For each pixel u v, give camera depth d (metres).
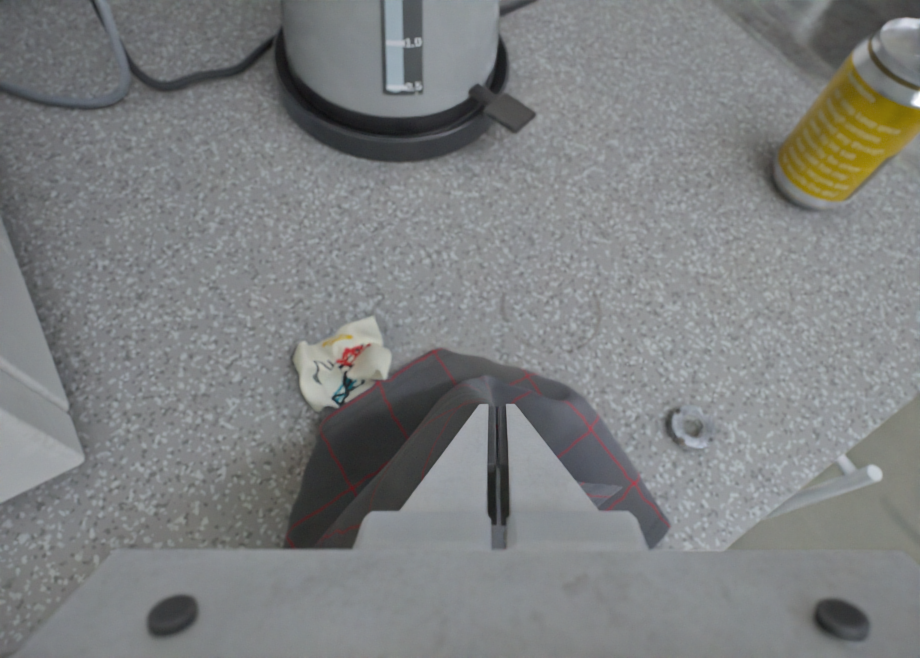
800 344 0.394
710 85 0.507
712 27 0.545
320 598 0.082
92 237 0.382
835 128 0.391
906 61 0.353
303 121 0.429
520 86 0.484
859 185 0.417
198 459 0.324
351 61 0.378
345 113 0.414
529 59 0.501
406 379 0.346
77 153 0.412
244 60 0.459
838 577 0.083
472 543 0.100
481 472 0.128
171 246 0.384
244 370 0.350
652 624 0.075
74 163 0.408
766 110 0.499
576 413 0.332
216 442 0.329
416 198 0.421
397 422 0.339
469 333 0.375
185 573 0.087
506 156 0.447
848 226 0.447
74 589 0.290
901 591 0.080
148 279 0.372
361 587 0.084
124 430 0.328
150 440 0.326
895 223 0.453
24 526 0.301
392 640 0.074
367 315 0.374
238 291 0.374
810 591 0.080
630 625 0.075
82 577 0.293
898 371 0.391
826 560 0.086
